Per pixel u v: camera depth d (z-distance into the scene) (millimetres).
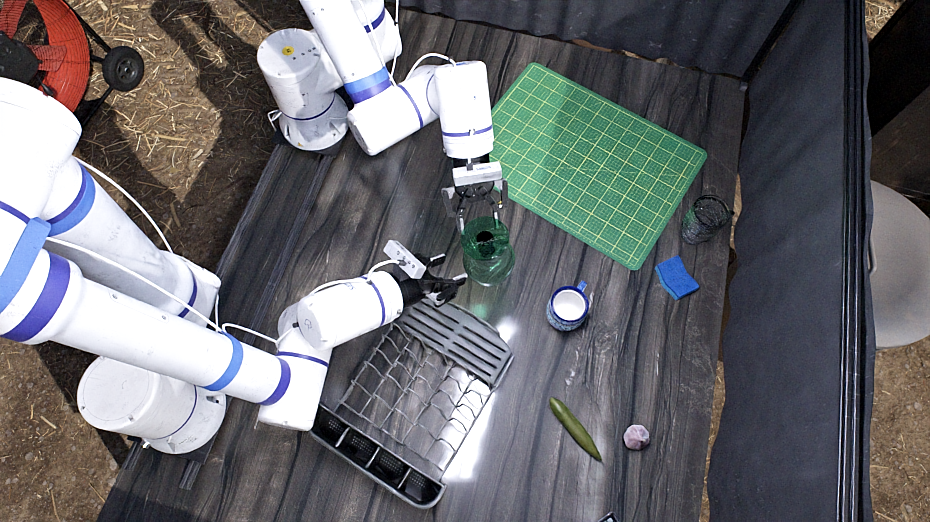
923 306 1524
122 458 2058
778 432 1046
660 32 1679
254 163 2550
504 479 1298
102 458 2058
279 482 1298
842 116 1093
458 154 1111
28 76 2265
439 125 1683
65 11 2324
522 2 1729
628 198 1580
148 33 2860
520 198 1582
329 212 1571
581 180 1603
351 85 1105
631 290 1476
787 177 1277
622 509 1271
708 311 1452
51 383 2166
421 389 1380
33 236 649
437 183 1605
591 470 1304
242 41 2833
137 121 2646
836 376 919
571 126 1676
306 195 1570
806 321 1048
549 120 1684
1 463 2051
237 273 1502
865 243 915
